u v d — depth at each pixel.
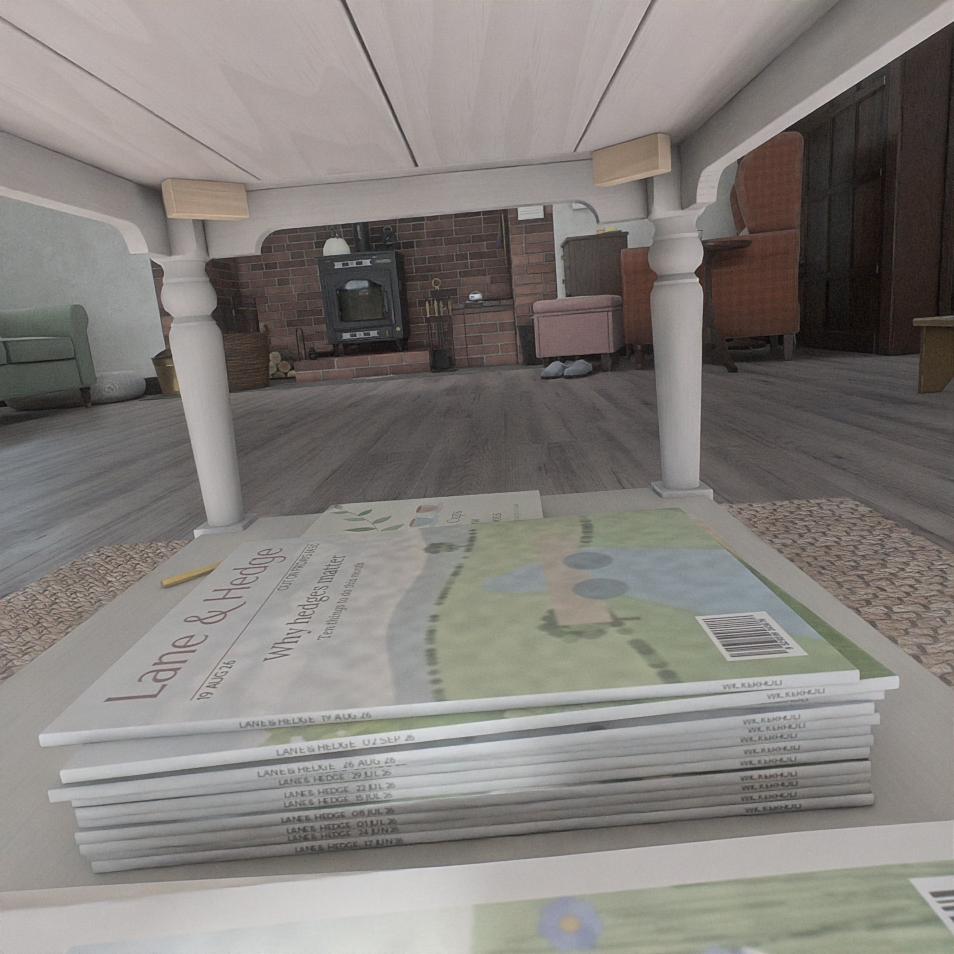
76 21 0.318
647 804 0.273
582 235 4.821
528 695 0.260
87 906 0.164
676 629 0.303
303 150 0.569
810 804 0.274
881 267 3.366
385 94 0.466
